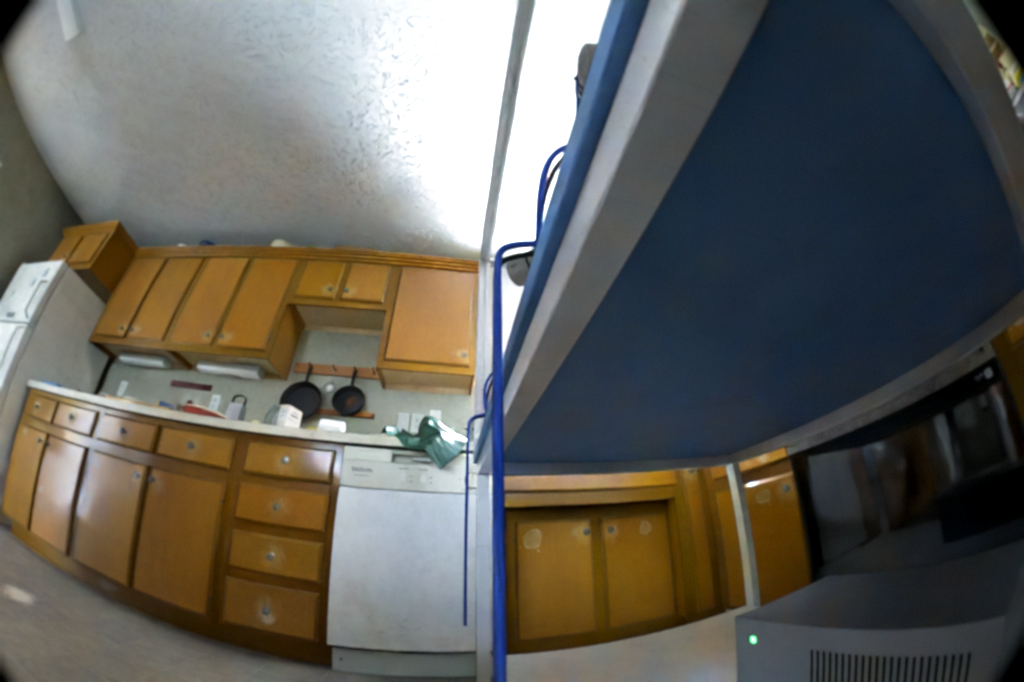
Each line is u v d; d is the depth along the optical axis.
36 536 0.596
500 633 0.152
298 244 2.305
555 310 0.246
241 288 1.784
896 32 0.060
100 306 1.464
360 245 2.373
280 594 0.913
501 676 0.140
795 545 0.891
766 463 1.103
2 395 0.659
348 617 0.929
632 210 0.166
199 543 0.909
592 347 0.364
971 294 0.224
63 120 0.843
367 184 1.915
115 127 1.111
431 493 1.199
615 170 0.145
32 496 0.658
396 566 1.050
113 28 0.600
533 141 1.712
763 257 0.232
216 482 1.034
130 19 0.622
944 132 0.091
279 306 1.785
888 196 0.155
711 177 0.176
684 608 1.184
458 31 1.178
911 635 0.132
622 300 0.290
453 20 1.130
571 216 0.208
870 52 0.079
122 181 1.460
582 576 1.228
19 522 0.556
